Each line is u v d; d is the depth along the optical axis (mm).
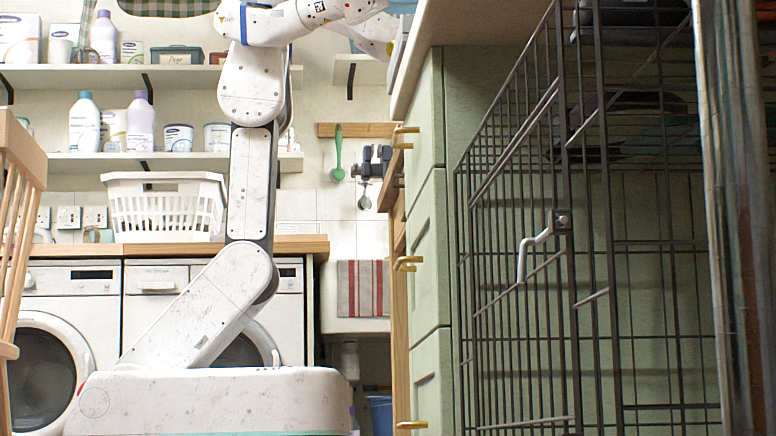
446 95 1667
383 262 4353
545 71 1685
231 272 2833
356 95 4946
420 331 1822
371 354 4753
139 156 4562
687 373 1621
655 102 1320
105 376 2637
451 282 1619
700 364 1625
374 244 4829
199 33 4942
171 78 4739
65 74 4659
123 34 4862
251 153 2926
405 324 3367
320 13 2782
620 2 1111
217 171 4805
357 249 4819
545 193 1652
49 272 4119
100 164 4645
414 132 1809
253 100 2895
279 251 4170
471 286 1476
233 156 2926
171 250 4141
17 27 4714
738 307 590
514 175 1653
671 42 1130
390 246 3410
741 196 598
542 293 1626
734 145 603
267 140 2931
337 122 4901
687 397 1615
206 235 4230
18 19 4721
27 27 4719
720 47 614
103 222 4725
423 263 1836
